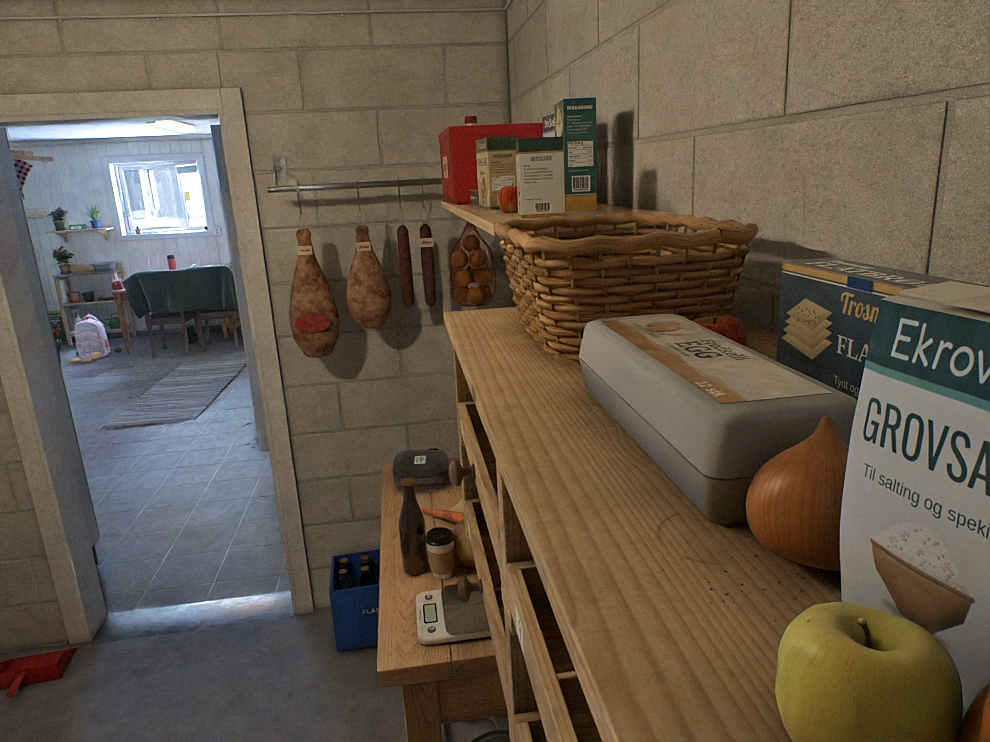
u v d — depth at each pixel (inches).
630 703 10.97
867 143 26.34
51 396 106.10
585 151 50.61
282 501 110.28
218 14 91.23
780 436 15.47
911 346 10.48
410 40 95.82
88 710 96.92
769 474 13.99
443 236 103.58
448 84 98.06
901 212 24.90
